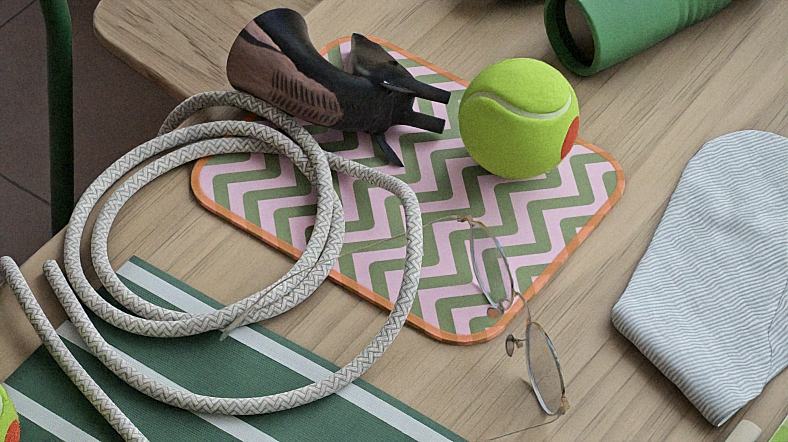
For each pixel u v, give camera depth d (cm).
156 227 109.0
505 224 108.8
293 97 110.5
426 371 102.4
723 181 111.0
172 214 109.7
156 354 102.8
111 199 109.2
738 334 103.4
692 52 118.5
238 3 165.3
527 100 106.2
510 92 106.4
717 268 106.3
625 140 113.6
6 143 217.8
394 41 119.1
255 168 111.6
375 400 100.8
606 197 110.2
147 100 222.3
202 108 115.2
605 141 113.5
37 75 225.0
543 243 107.9
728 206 109.2
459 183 110.9
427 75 116.7
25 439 99.1
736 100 115.8
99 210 109.9
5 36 229.3
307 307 105.3
